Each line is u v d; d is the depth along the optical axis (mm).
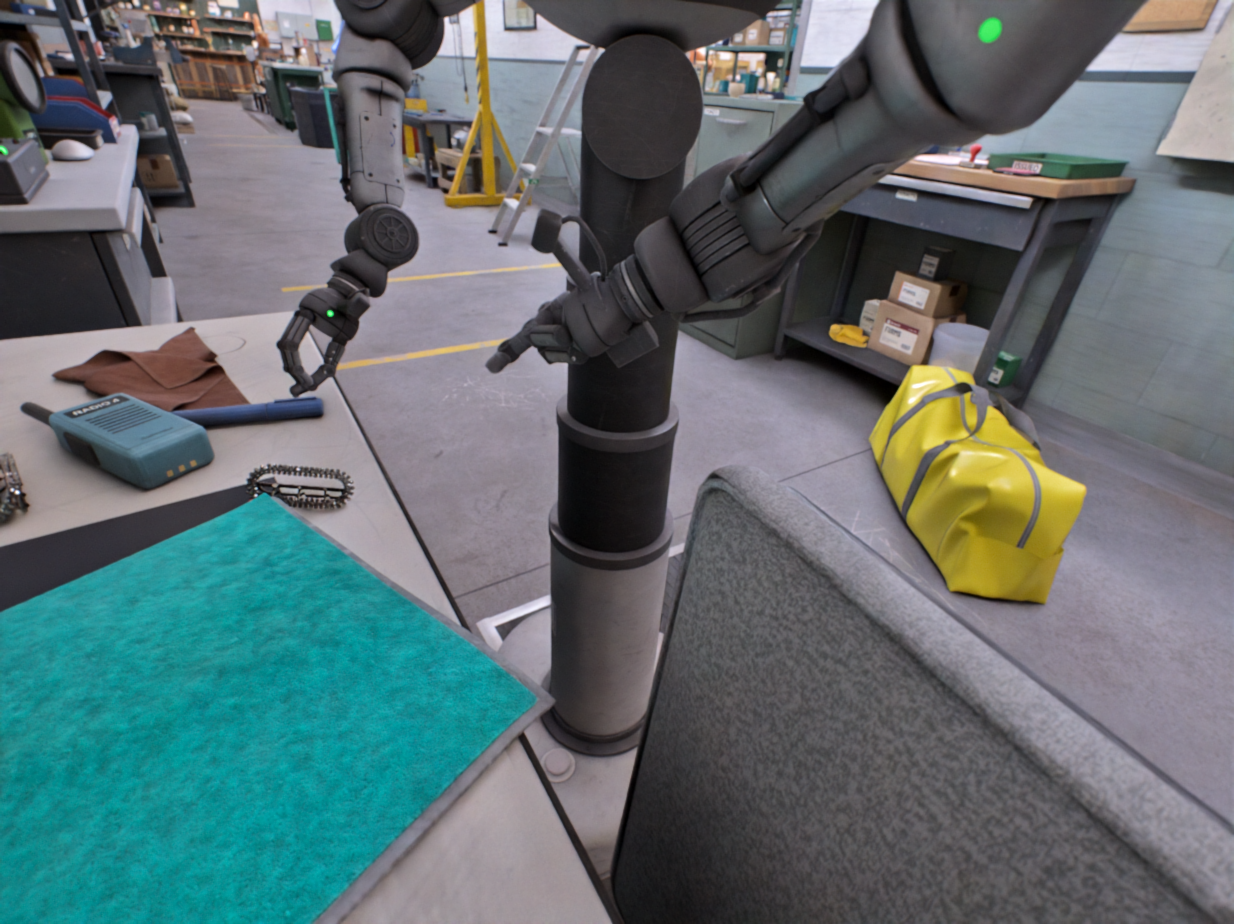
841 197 260
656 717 386
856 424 2315
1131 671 1370
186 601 369
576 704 819
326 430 575
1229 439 1884
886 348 2496
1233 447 1881
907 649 220
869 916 240
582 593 707
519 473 1892
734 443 2135
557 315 392
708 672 317
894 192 2125
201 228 4221
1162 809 168
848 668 237
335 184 6048
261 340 746
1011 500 1403
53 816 268
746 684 289
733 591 294
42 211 862
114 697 313
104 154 1290
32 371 639
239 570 393
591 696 800
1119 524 1854
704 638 318
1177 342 1929
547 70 5073
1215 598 1597
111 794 277
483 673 342
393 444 1993
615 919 257
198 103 13200
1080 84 1979
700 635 321
